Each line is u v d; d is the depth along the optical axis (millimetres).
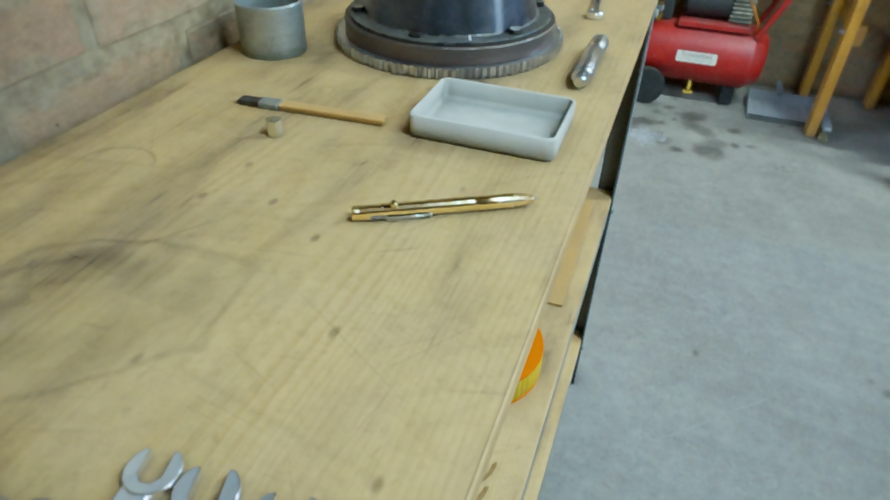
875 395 1453
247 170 509
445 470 295
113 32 591
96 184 487
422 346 358
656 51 2614
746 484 1263
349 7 759
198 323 369
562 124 537
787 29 2745
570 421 1376
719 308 1678
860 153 2391
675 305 1684
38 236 433
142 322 369
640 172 2242
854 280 1784
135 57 622
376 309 382
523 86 656
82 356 347
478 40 663
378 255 424
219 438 306
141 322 369
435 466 297
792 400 1436
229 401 324
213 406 322
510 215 465
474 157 534
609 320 1633
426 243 436
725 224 1993
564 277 972
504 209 472
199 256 419
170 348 353
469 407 325
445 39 664
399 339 362
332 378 338
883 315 1670
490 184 500
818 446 1338
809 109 2656
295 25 691
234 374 339
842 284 1769
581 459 1301
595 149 550
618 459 1302
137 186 486
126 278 400
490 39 667
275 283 399
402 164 522
